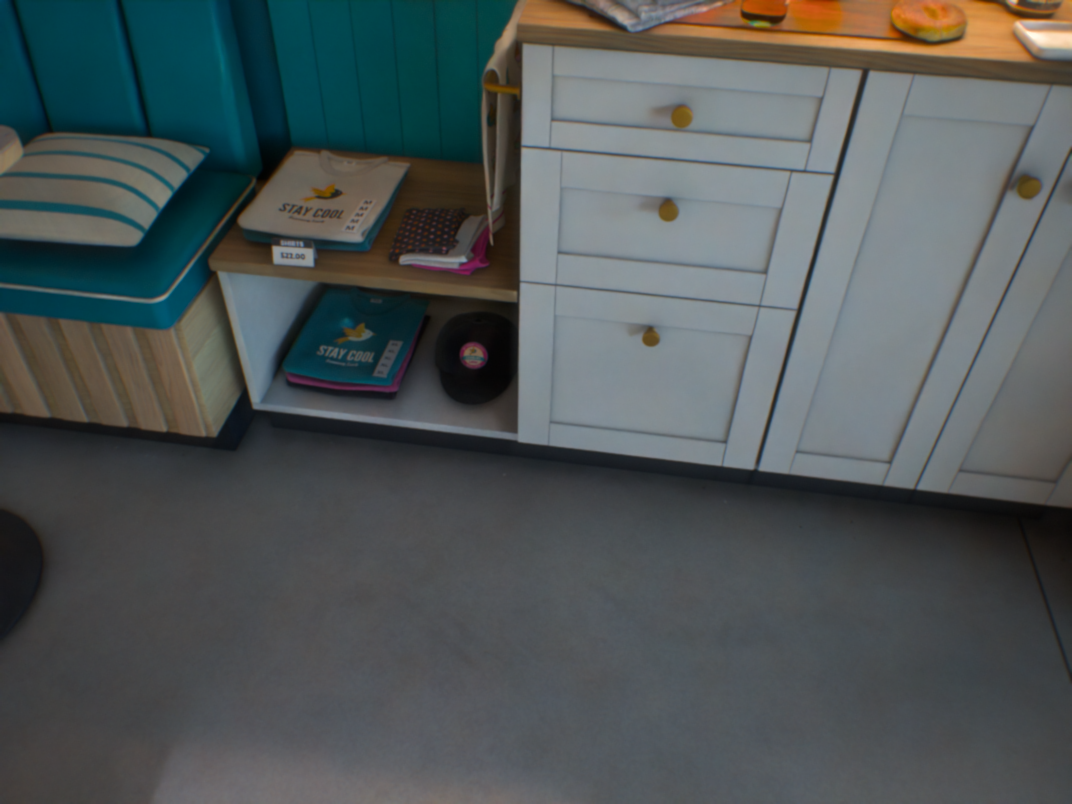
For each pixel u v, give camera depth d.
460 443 1.834
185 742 1.371
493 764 1.357
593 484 1.786
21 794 1.307
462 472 1.801
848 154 1.243
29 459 1.800
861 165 1.251
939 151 1.229
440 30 1.635
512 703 1.432
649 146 1.278
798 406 1.561
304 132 1.814
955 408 1.514
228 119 1.714
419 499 1.746
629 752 1.376
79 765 1.341
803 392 1.538
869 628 1.552
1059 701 1.457
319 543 1.660
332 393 1.792
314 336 1.852
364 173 1.708
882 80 1.170
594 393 1.618
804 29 1.179
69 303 1.509
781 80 1.189
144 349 1.599
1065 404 1.484
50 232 1.492
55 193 1.507
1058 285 1.340
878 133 1.218
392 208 1.670
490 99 1.386
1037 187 1.207
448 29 1.631
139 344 1.593
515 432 1.736
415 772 1.345
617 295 1.459
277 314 1.818
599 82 1.233
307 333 1.857
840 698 1.452
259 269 1.529
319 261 1.534
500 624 1.540
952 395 1.497
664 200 1.339
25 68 1.714
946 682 1.478
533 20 1.189
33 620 1.524
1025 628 1.559
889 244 1.335
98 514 1.699
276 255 1.518
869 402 1.541
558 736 1.392
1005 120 1.182
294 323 1.917
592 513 1.730
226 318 1.719
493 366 1.807
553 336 1.537
